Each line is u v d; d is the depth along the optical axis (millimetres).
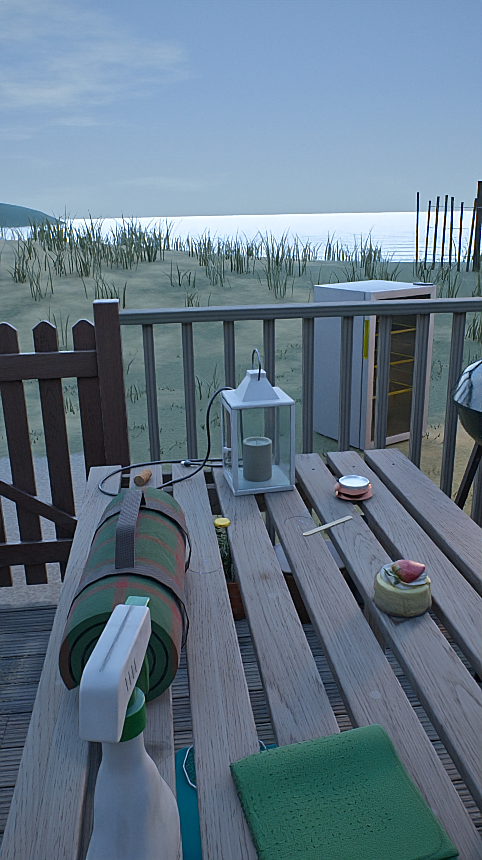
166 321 2012
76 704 748
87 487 1352
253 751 677
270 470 1338
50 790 634
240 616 2143
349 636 859
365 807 595
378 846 555
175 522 956
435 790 624
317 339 3769
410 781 619
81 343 2057
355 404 3605
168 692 764
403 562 900
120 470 1432
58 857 565
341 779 624
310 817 586
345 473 1395
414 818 580
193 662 815
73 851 571
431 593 951
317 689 764
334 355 3674
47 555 2234
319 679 780
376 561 1042
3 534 2216
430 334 3669
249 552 1079
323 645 855
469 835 577
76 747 686
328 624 885
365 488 1256
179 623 758
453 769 1553
